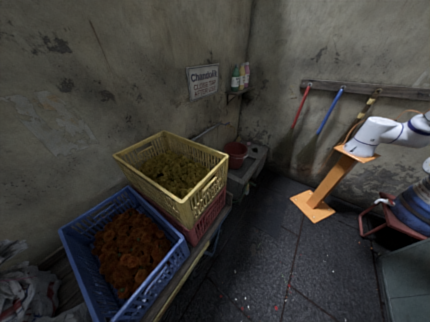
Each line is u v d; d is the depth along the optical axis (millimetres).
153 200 714
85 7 517
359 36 1057
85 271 562
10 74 445
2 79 437
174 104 1012
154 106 890
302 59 1316
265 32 1371
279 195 1854
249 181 2062
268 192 1896
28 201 585
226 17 1108
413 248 1036
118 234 726
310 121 1547
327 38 1156
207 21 976
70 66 541
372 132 1008
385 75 1082
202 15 927
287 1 1179
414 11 884
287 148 1811
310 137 1633
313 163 1774
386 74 1076
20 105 481
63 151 616
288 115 1648
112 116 720
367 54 1079
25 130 510
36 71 482
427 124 843
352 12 1020
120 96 716
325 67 1253
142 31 689
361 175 1531
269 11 1276
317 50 1227
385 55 1034
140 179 623
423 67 968
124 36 640
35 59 472
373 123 991
